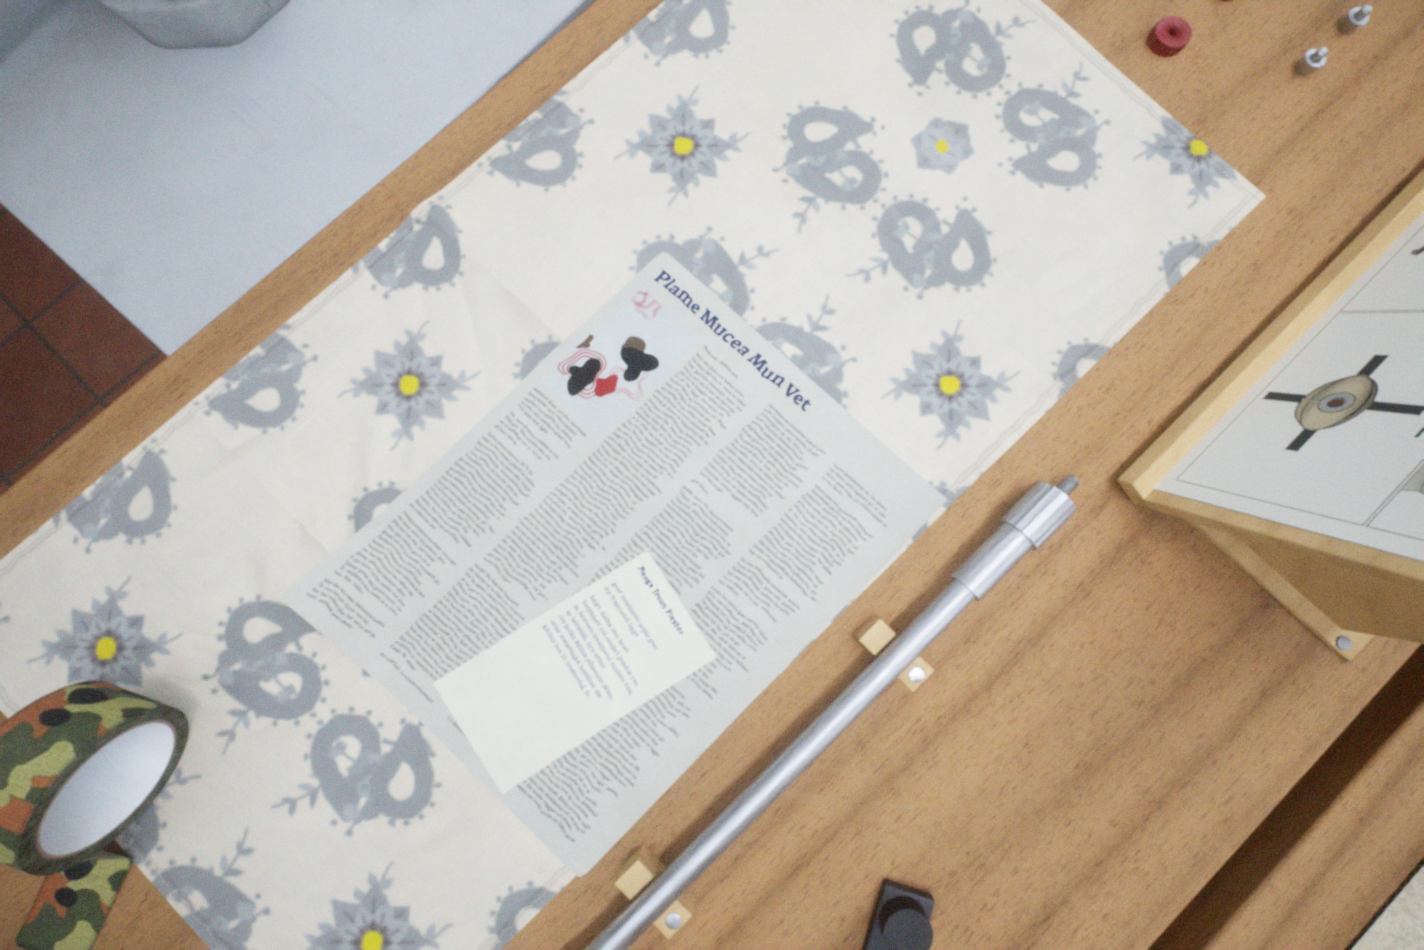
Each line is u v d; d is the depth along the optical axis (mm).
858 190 401
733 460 379
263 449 379
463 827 355
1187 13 419
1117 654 369
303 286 393
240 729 360
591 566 371
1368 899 354
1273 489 317
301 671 364
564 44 413
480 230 396
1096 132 407
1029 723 364
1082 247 398
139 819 354
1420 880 353
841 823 357
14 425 1234
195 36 585
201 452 379
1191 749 363
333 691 363
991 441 382
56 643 365
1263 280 397
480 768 358
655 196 400
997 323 391
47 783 287
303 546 373
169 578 370
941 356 389
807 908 352
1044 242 398
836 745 362
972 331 390
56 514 374
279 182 584
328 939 347
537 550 372
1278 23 419
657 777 358
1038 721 364
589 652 365
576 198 400
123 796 341
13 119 590
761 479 378
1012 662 368
